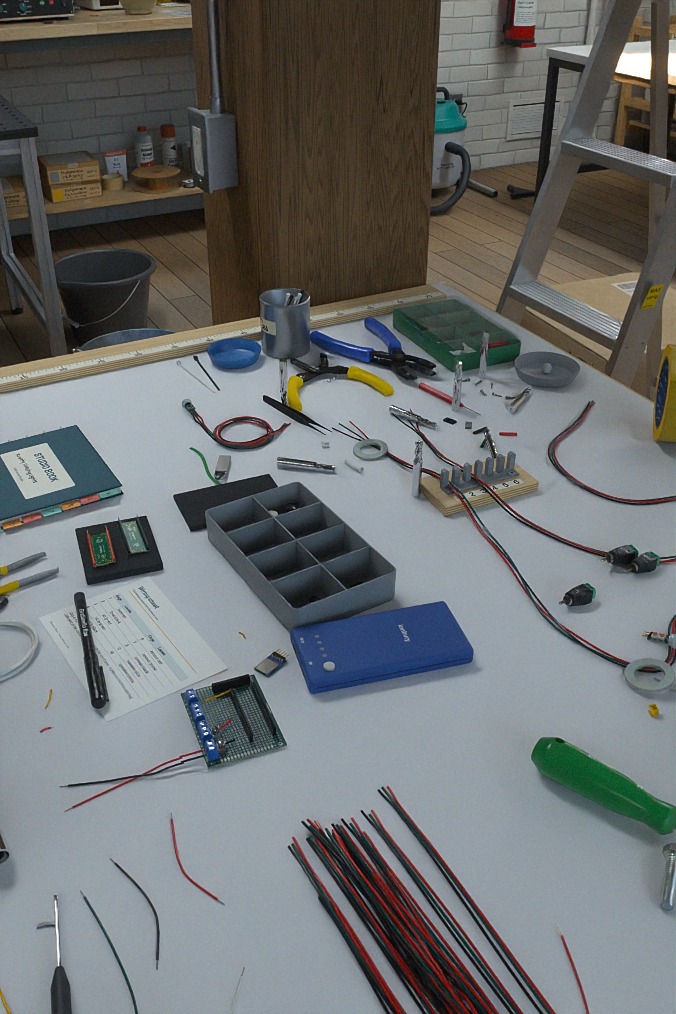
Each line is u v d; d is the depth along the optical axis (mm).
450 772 685
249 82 1321
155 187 3942
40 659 785
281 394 1145
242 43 1309
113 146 4157
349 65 1320
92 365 1233
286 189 1367
